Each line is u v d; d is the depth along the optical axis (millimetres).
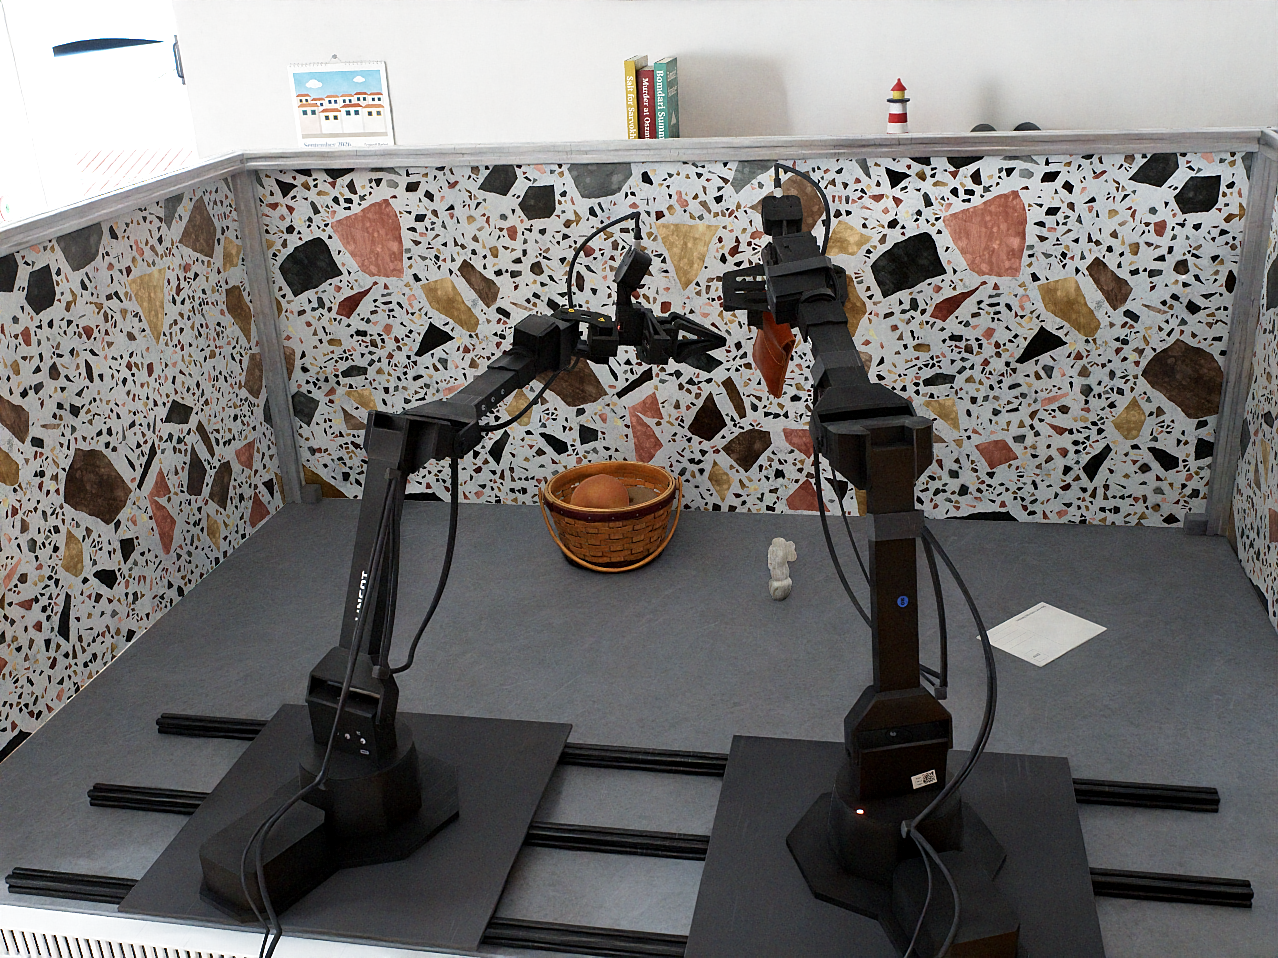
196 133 2658
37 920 1304
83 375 1706
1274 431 1748
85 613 1726
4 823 1453
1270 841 1320
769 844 1316
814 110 2406
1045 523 2058
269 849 1262
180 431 1943
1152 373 1934
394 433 1343
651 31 2406
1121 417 1970
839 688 1633
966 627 1761
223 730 1588
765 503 2142
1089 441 1994
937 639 1735
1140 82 2281
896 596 1202
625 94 2461
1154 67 2267
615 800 1440
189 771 1532
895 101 2245
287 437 2235
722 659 1714
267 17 2534
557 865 1342
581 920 1263
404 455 1340
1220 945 1189
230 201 2067
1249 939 1194
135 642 1836
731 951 1178
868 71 2361
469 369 2150
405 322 2138
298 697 1676
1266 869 1282
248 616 1893
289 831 1287
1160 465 1988
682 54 2412
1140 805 1380
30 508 1608
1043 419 1995
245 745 1578
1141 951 1188
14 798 1497
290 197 2090
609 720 1591
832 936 1190
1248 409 1880
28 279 1591
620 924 1255
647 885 1306
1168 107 2288
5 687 1572
